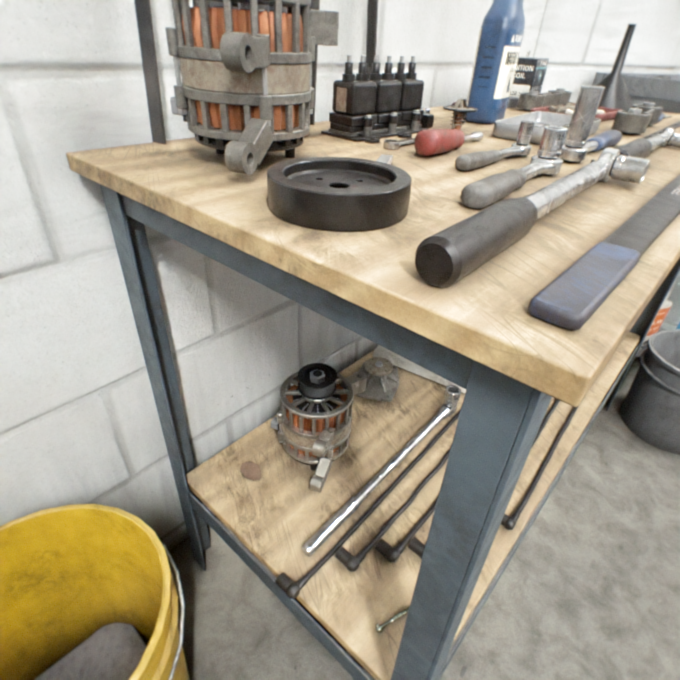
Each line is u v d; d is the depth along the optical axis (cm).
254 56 37.3
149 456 79.4
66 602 70.4
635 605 90.2
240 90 40.7
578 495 111.6
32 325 56.1
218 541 97.3
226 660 79.2
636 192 45.7
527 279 27.7
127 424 73.0
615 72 101.4
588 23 126.7
